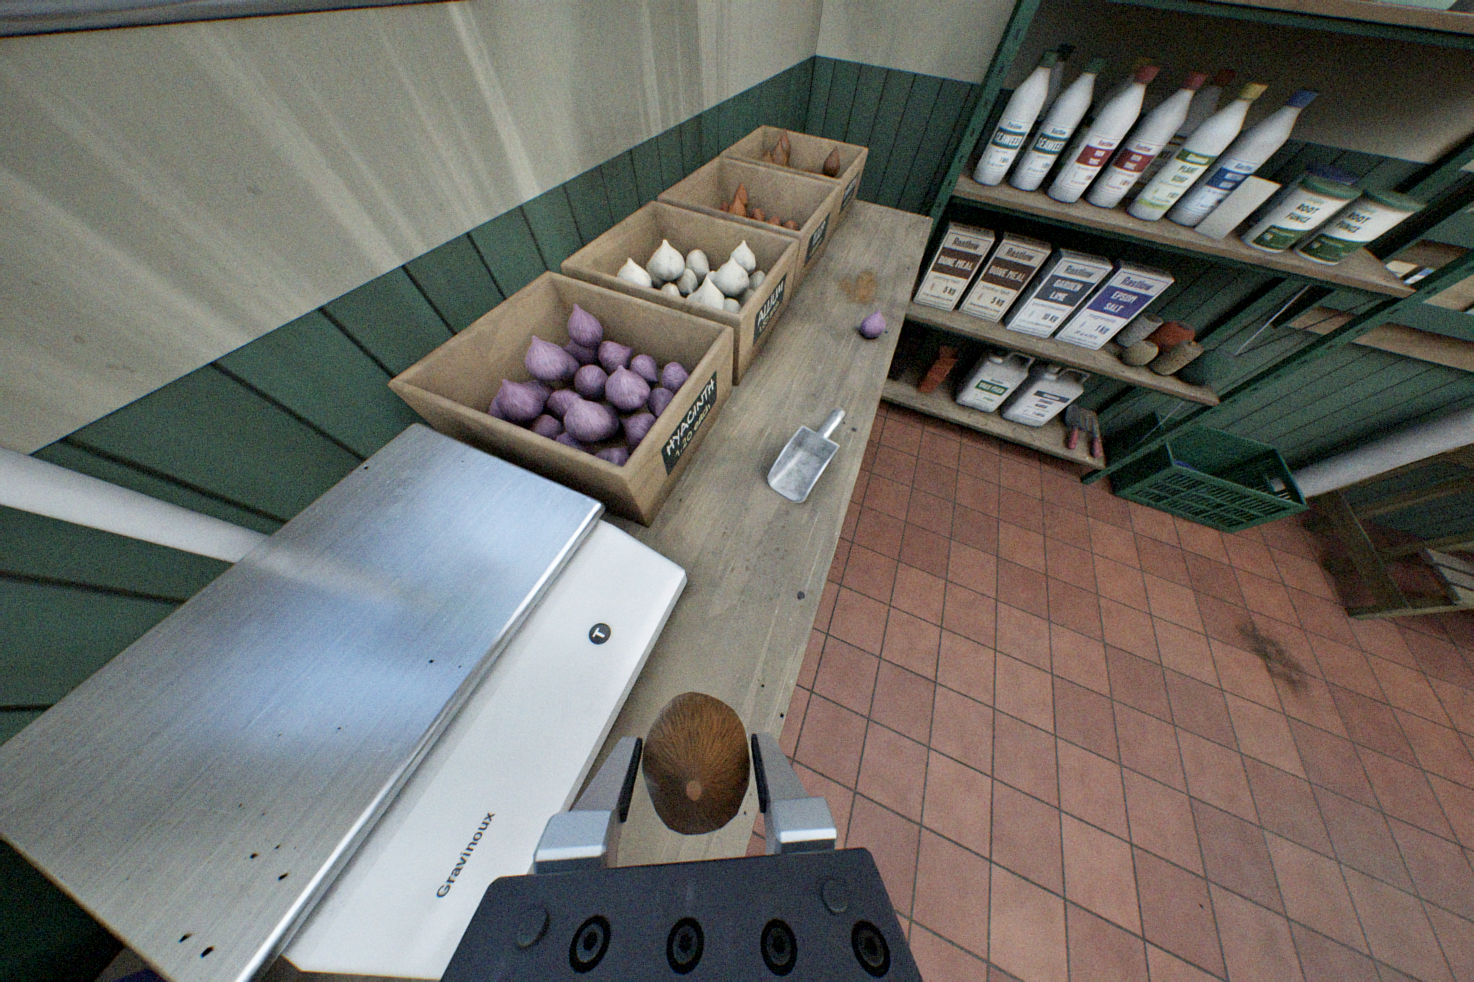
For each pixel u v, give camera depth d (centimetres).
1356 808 100.0
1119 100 80.8
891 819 92.4
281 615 23.3
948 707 106.8
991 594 126.5
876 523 138.9
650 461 33.6
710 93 70.8
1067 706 109.0
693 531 39.9
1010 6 91.5
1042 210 93.7
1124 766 101.8
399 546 26.2
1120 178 90.2
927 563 131.3
